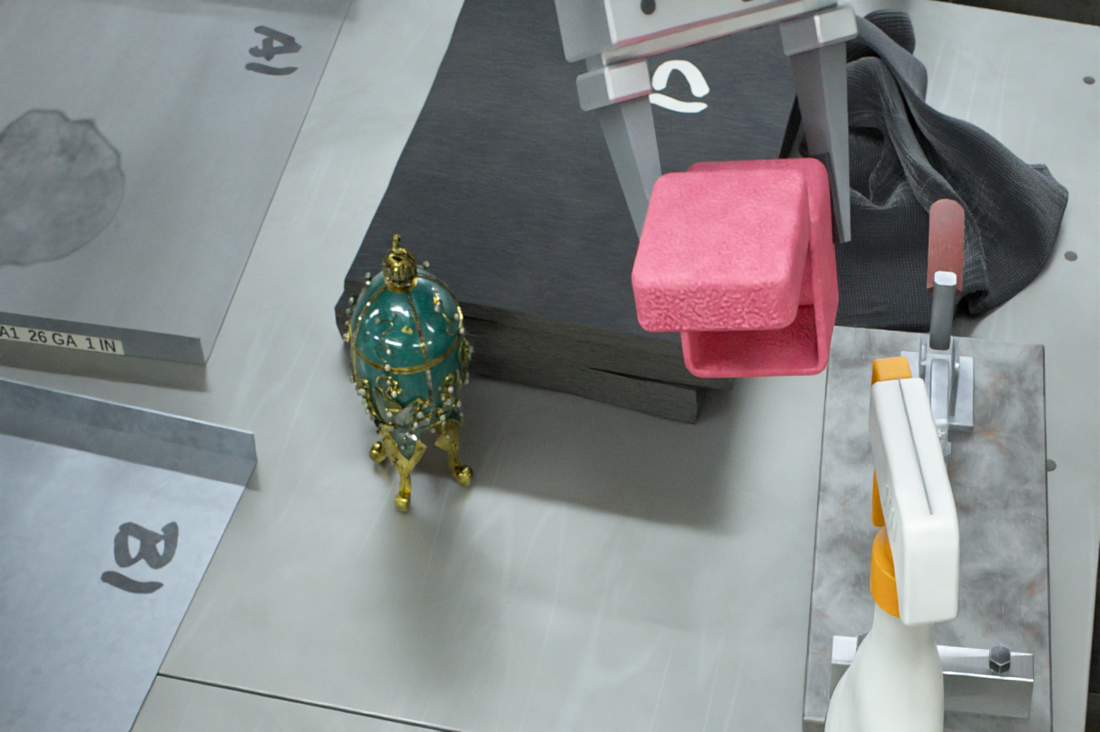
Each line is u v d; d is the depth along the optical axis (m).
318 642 1.127
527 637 1.135
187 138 1.383
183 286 1.295
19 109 1.395
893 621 0.872
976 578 1.086
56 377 1.243
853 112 1.339
